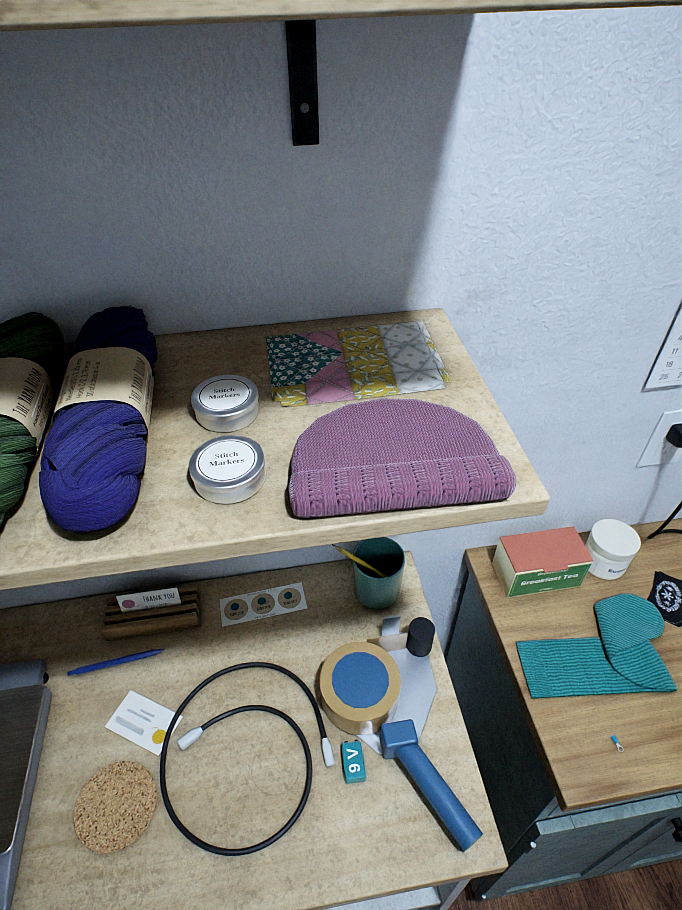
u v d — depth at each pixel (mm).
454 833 663
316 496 422
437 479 431
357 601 920
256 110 497
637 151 576
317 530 433
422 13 222
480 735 1095
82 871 669
